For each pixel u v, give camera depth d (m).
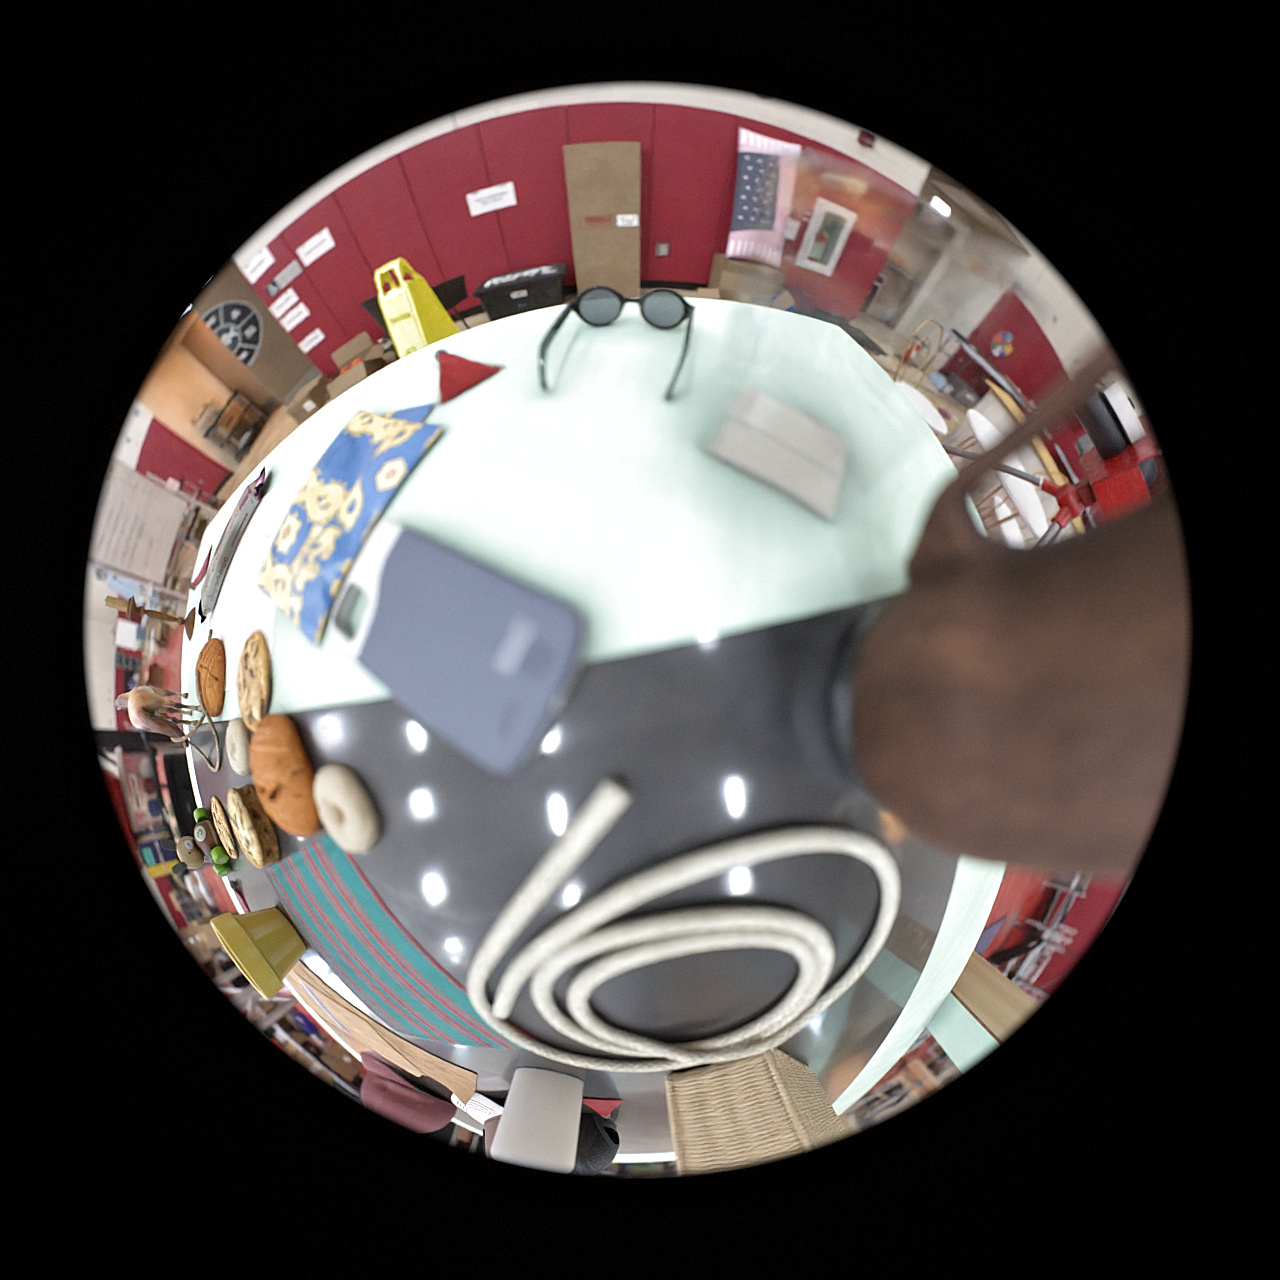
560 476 0.146
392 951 0.084
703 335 0.180
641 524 0.141
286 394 1.133
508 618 0.115
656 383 0.162
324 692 0.121
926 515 0.067
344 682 0.123
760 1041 0.063
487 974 0.084
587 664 0.128
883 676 0.081
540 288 1.185
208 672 0.092
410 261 0.670
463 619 0.115
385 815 0.109
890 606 0.096
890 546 0.145
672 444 0.151
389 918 0.092
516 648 0.113
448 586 0.117
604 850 0.113
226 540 0.119
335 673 0.123
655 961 0.098
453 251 0.764
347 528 0.135
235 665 0.117
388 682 0.108
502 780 0.117
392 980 0.073
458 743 0.105
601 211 0.683
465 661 0.111
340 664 0.124
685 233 0.961
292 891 0.079
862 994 0.077
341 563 0.128
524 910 0.094
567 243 1.000
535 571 0.136
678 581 0.136
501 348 0.174
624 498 0.143
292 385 1.132
